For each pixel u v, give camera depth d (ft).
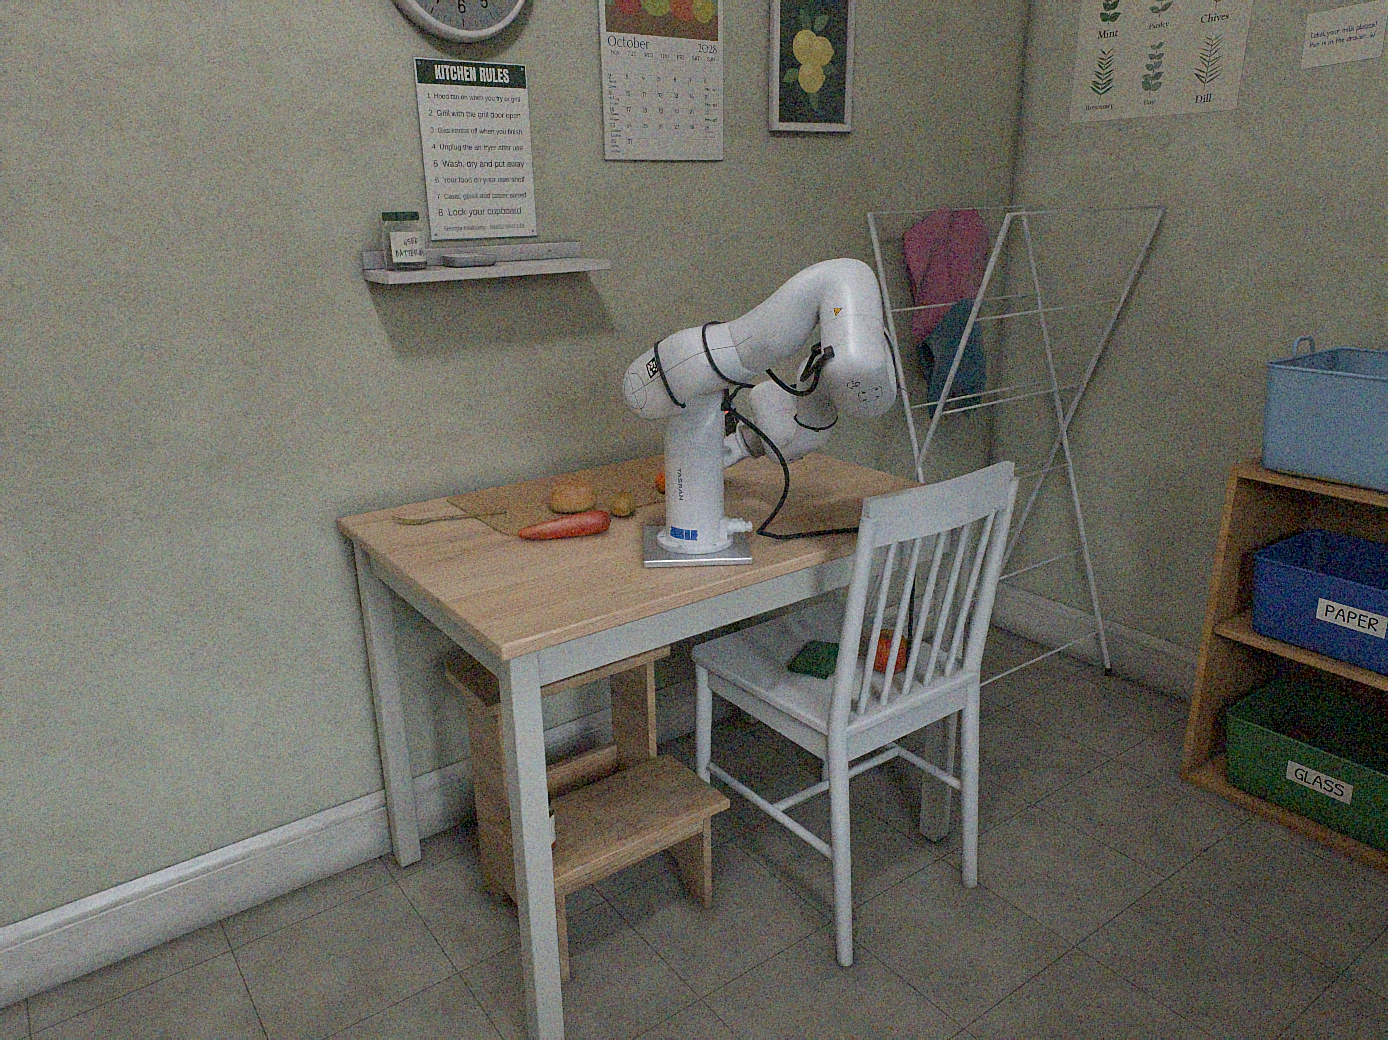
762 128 7.175
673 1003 5.486
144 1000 5.590
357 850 6.633
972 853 6.271
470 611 4.595
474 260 5.804
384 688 6.203
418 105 5.701
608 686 7.633
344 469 5.990
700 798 5.960
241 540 5.740
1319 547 7.263
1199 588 8.317
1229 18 7.275
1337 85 6.824
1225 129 7.444
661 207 6.840
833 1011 5.417
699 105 6.792
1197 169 7.660
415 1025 5.378
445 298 6.094
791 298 4.341
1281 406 6.419
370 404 5.984
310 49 5.318
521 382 6.542
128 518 5.365
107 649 5.469
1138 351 8.327
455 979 5.681
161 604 5.573
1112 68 8.031
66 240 4.897
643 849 5.741
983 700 8.623
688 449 5.023
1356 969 5.673
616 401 7.020
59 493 5.148
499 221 6.157
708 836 6.042
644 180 6.709
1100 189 8.314
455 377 6.261
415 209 5.852
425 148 5.782
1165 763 7.661
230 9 5.061
